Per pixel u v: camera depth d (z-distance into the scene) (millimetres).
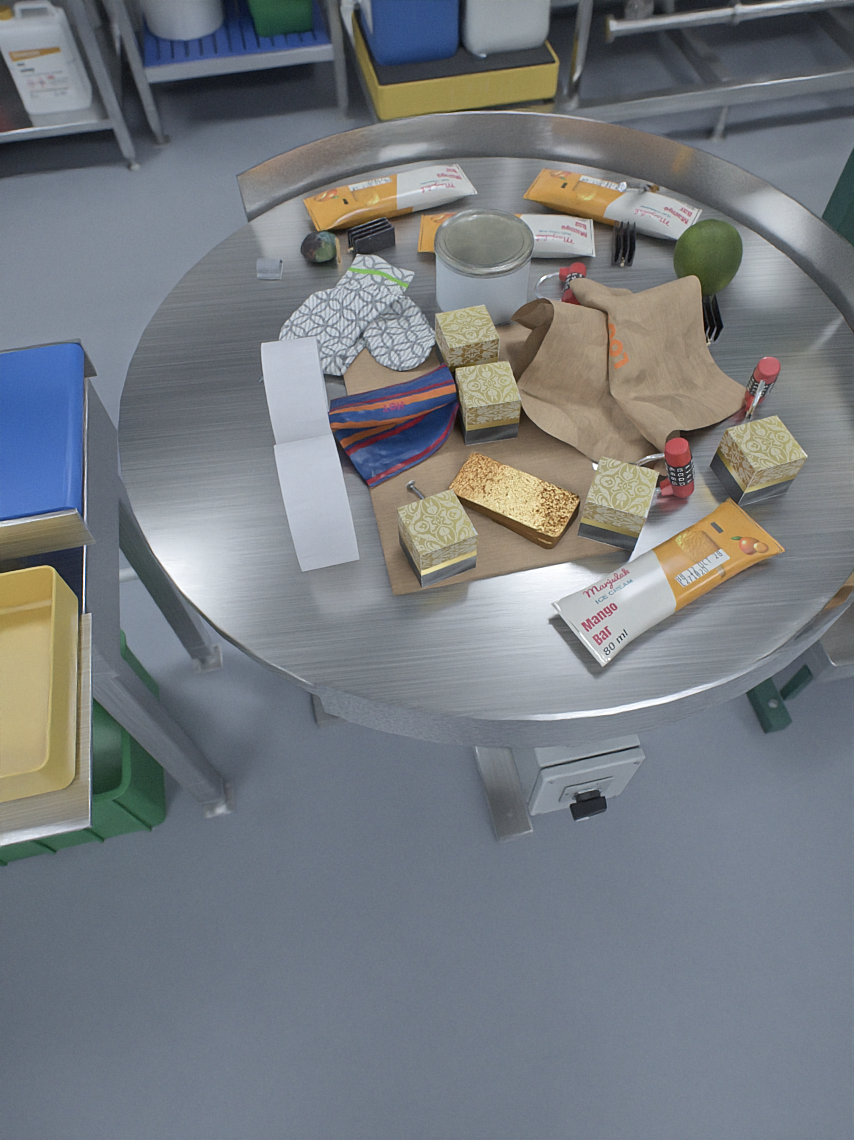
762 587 662
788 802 1351
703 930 1248
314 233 889
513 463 731
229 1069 1160
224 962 1235
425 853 1317
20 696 678
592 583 666
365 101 2558
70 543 708
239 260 899
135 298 2066
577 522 695
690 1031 1176
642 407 725
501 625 647
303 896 1284
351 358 800
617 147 962
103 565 852
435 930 1254
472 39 2156
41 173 2373
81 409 749
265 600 662
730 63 2647
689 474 680
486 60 2164
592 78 2611
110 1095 1145
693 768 1385
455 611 654
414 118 958
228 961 1235
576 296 804
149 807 1270
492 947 1240
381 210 918
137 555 1157
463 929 1254
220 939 1252
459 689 617
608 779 752
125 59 2628
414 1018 1190
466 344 741
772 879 1286
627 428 754
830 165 2331
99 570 835
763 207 897
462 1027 1183
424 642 639
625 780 781
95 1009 1203
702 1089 1138
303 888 1290
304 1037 1180
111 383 1904
